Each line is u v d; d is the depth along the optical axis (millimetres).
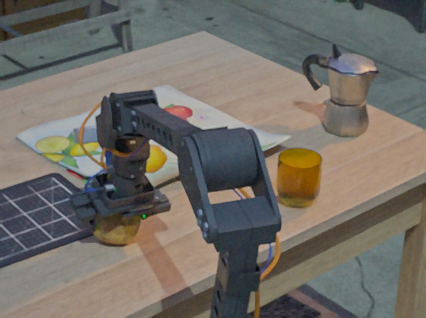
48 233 1702
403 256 2130
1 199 1795
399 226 2018
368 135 2056
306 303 2438
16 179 1865
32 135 2000
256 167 1140
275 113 2135
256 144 1144
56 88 2217
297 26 4662
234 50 2430
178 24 4647
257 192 1158
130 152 1554
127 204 1614
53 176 1871
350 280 2913
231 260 1121
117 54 4322
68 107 2135
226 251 1125
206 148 1125
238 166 1132
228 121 2075
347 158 1968
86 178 1871
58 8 4327
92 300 1549
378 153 1989
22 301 1542
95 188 1625
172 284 1590
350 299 2832
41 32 4020
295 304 2416
